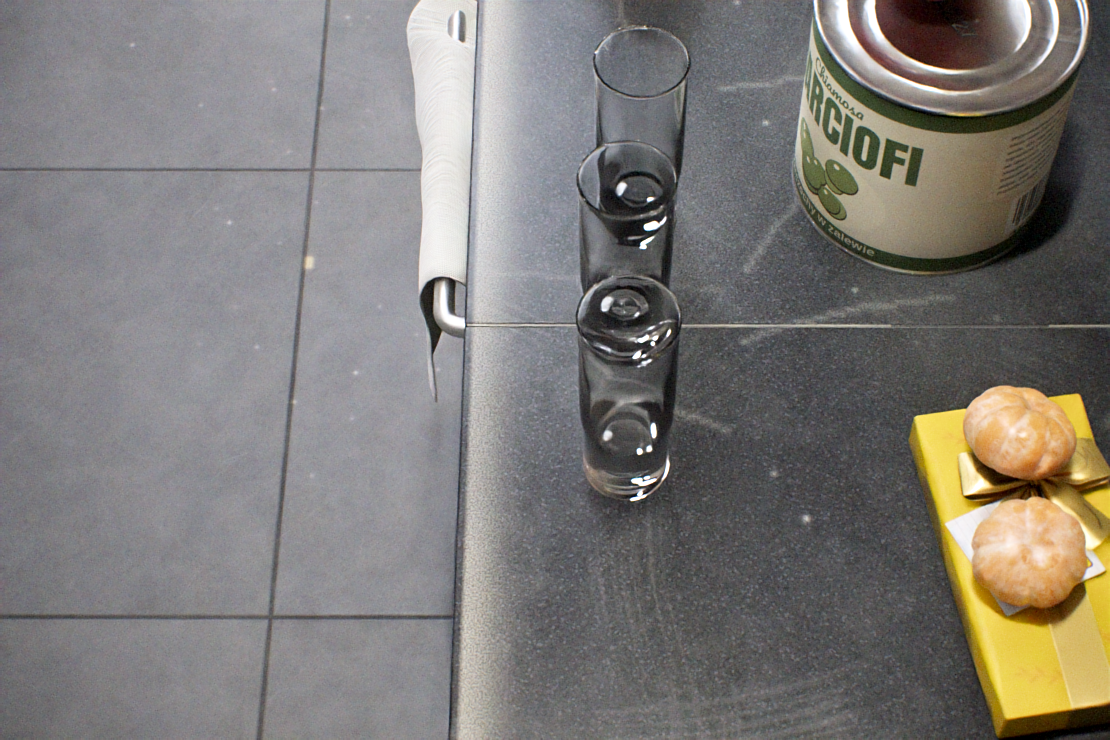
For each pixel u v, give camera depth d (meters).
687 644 1.125
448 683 2.115
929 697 1.108
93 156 2.506
